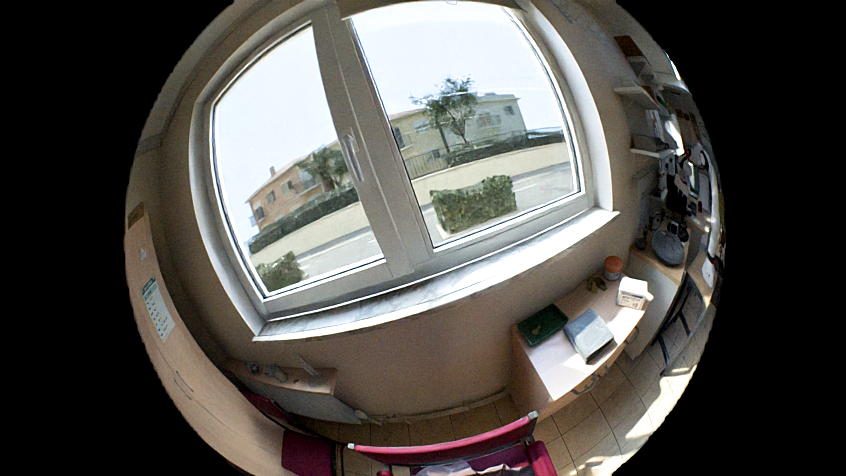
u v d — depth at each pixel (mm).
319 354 562
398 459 225
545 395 333
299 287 590
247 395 328
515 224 603
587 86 339
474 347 613
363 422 792
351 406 749
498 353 653
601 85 324
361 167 476
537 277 542
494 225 622
